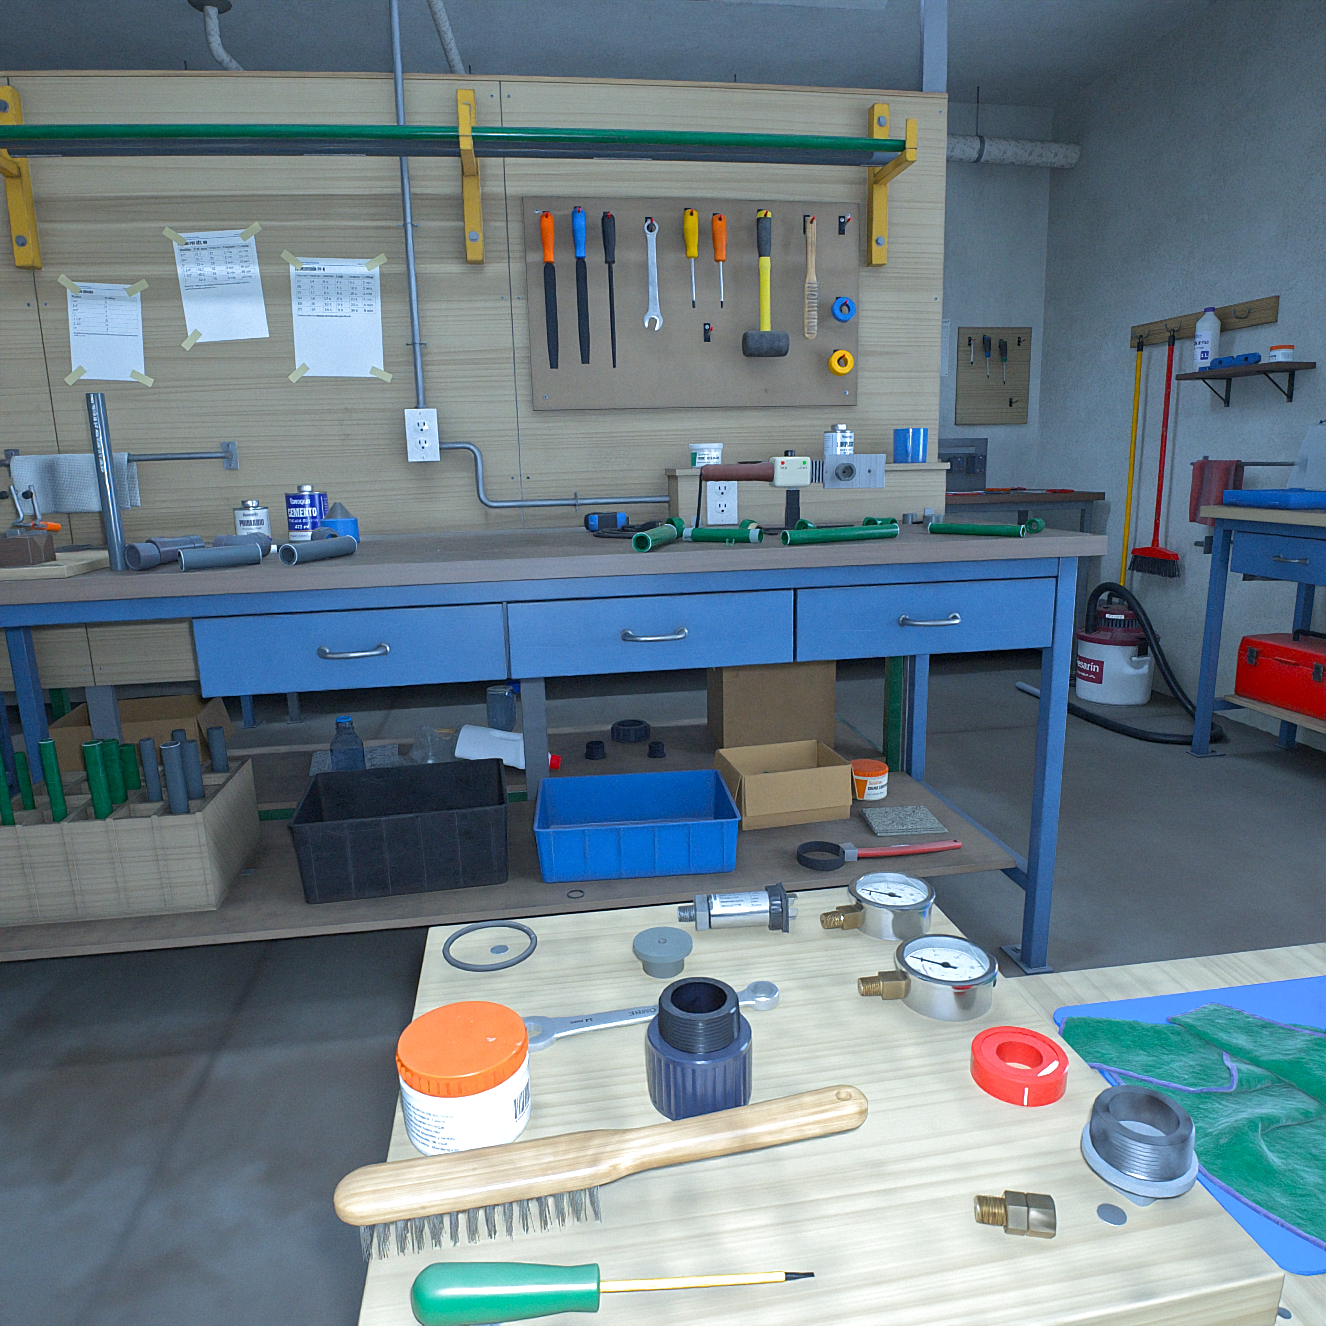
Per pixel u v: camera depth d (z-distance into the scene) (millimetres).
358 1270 1177
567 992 645
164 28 3330
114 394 1959
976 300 4523
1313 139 2951
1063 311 4422
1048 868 1788
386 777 2004
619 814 2085
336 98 1903
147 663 2089
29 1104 1500
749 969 669
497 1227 443
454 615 1506
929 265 2172
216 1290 1147
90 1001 1804
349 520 1829
